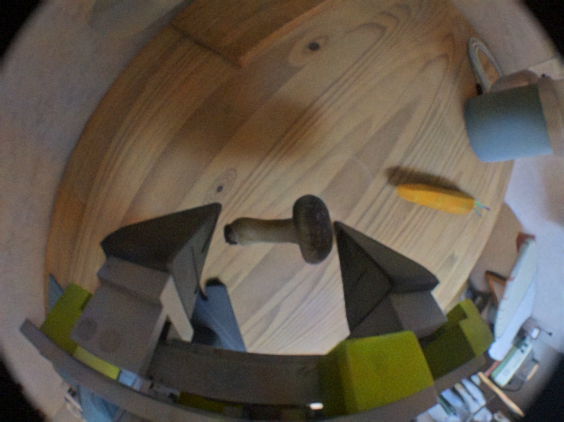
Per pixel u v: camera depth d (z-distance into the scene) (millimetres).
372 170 169
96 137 142
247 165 161
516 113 87
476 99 144
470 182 183
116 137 145
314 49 150
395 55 154
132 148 149
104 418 117
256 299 177
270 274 175
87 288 162
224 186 162
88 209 151
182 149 154
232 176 161
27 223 102
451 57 157
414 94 162
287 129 159
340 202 171
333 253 177
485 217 194
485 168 183
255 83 151
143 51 133
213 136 155
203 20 121
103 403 122
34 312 128
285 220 94
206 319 167
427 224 183
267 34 130
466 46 155
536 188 244
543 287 296
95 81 114
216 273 171
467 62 159
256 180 163
